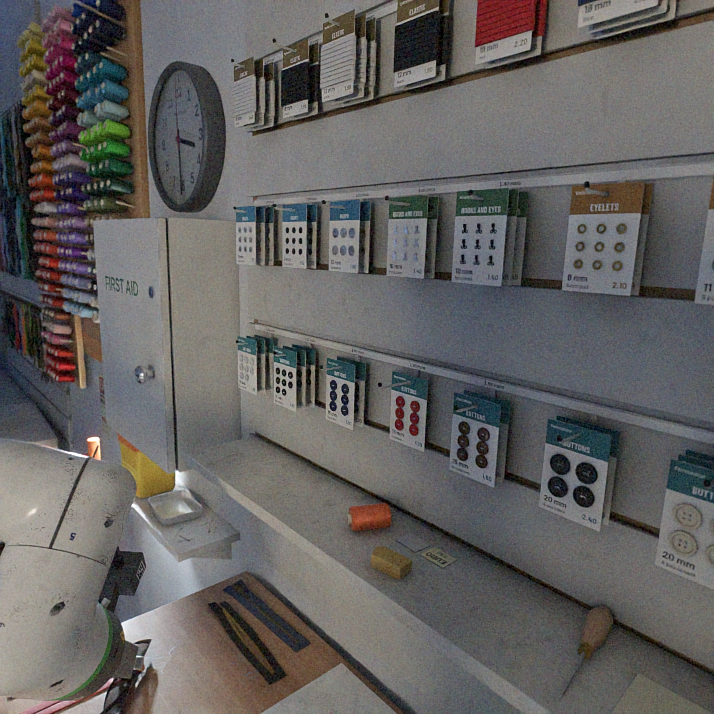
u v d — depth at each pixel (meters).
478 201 0.520
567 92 0.493
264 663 0.837
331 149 0.749
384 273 0.715
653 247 0.453
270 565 1.008
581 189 0.461
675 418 0.458
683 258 0.437
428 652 0.712
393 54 0.645
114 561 0.703
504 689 0.449
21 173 1.911
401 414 0.677
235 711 0.752
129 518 1.695
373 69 0.648
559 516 0.546
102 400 1.768
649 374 0.466
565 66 0.492
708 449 0.438
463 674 0.669
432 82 0.586
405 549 0.637
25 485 0.546
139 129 1.256
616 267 0.446
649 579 0.485
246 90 0.800
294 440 0.900
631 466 0.486
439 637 0.499
